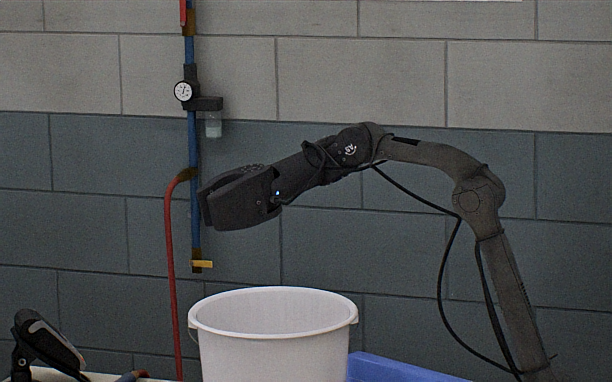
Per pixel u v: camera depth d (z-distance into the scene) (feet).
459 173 8.628
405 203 12.340
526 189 11.970
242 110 12.706
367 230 12.494
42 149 13.439
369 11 12.178
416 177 12.271
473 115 12.021
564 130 11.787
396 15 12.105
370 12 12.176
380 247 12.479
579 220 11.863
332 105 12.420
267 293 9.186
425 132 12.182
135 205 13.207
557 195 11.891
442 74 12.054
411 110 12.192
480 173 8.574
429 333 12.454
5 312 13.859
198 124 12.869
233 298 9.131
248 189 8.663
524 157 11.933
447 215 12.233
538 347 8.504
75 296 13.571
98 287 13.473
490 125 11.986
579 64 11.662
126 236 13.289
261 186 8.723
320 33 12.353
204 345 8.631
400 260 12.437
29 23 13.275
